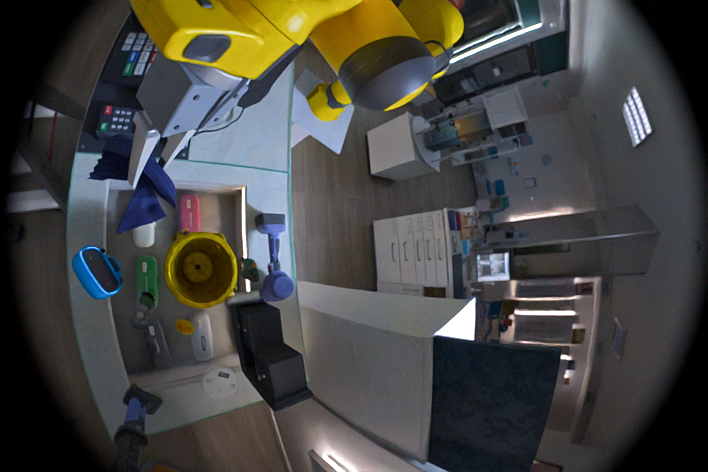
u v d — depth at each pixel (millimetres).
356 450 607
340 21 147
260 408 1287
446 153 4270
